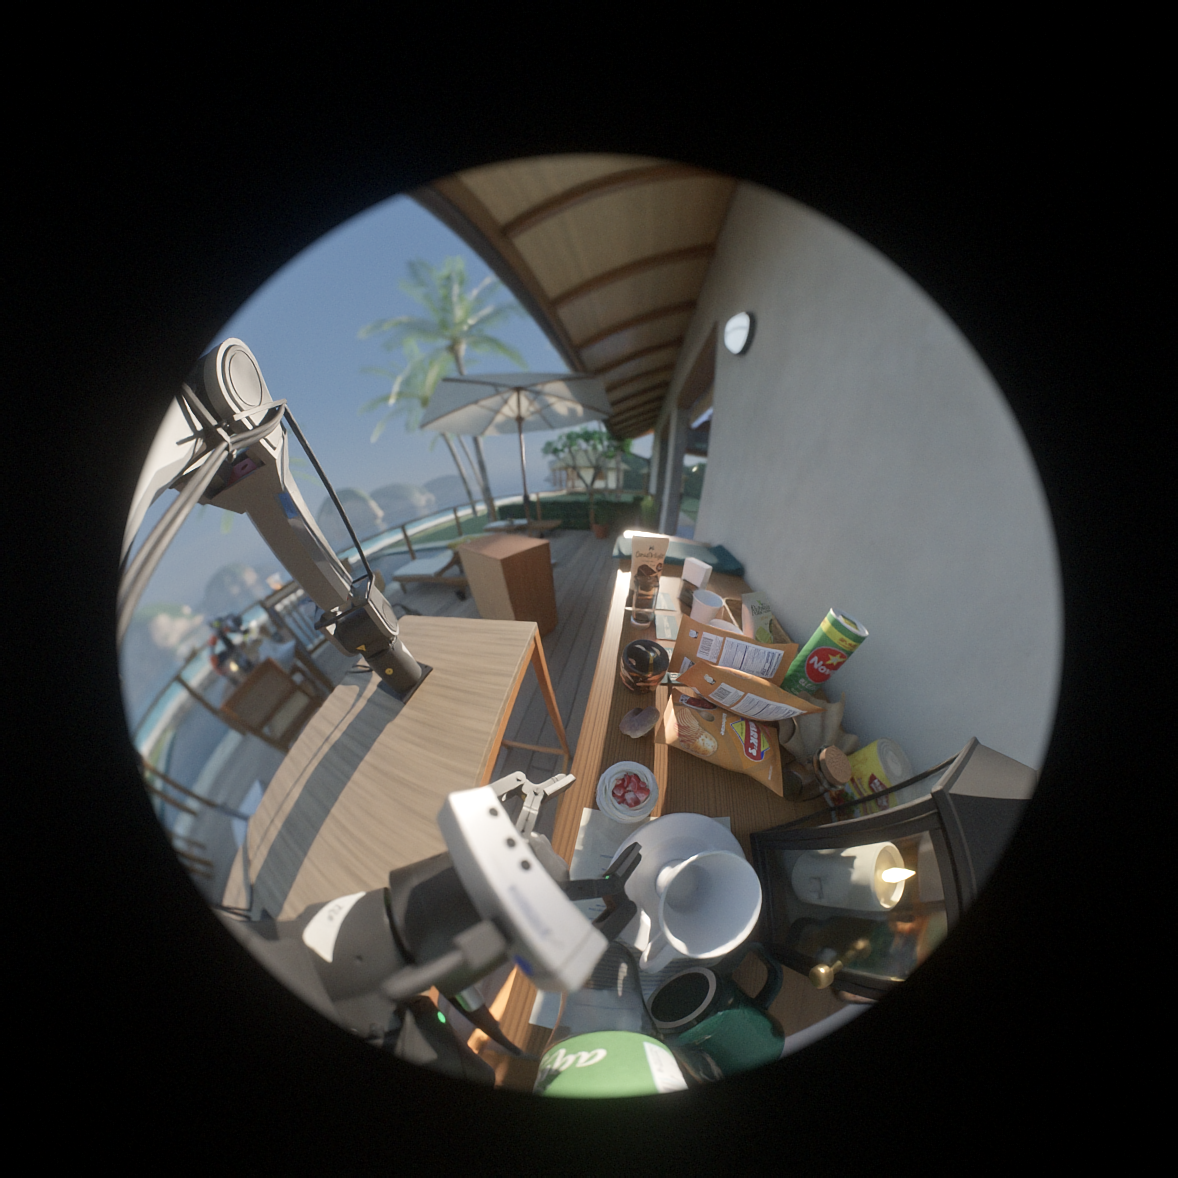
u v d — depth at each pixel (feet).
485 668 0.995
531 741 3.538
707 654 0.858
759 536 1.802
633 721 0.762
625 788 0.530
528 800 0.409
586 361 3.667
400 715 0.720
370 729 0.627
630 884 0.340
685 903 0.271
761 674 0.730
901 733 0.297
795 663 0.790
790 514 1.259
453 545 11.030
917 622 0.305
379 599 0.632
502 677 0.955
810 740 0.611
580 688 4.561
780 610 1.473
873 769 0.271
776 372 0.791
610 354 3.534
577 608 7.067
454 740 0.677
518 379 3.365
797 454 0.992
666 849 0.436
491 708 0.816
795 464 1.052
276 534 0.181
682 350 3.276
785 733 0.661
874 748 0.309
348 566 4.623
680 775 0.664
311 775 0.350
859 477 0.514
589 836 0.503
